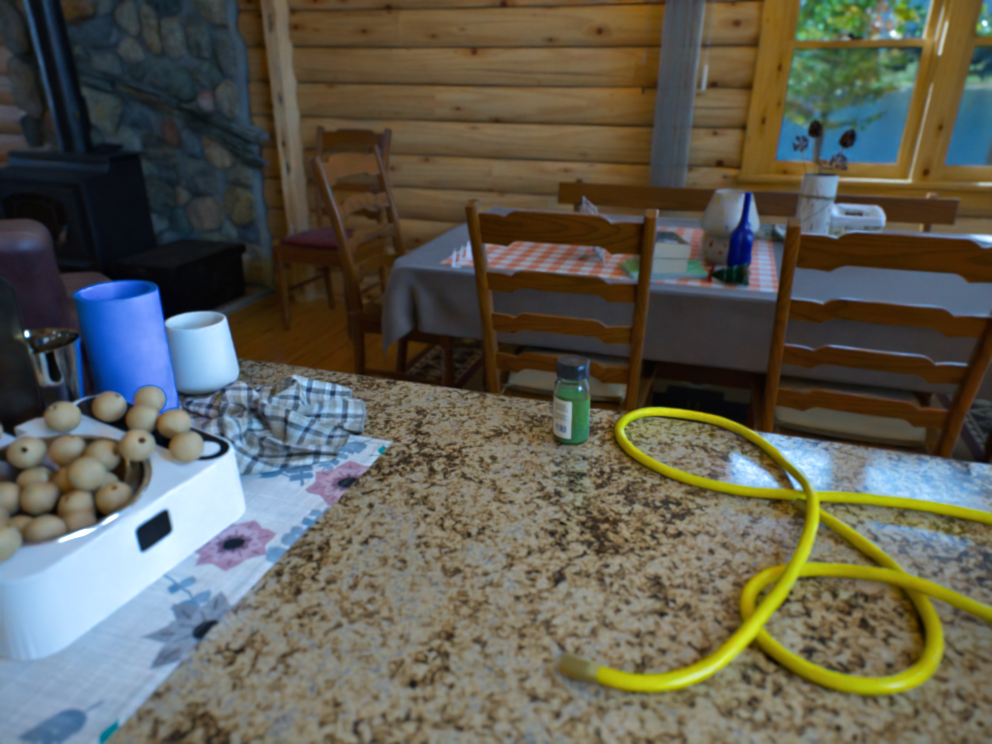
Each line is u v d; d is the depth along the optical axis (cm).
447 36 366.5
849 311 156.6
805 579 64.9
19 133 476.7
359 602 61.7
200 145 426.8
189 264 385.2
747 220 209.4
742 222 209.6
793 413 186.1
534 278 176.7
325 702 52.1
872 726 50.7
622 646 57.2
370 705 51.8
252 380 105.3
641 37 339.3
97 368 85.8
